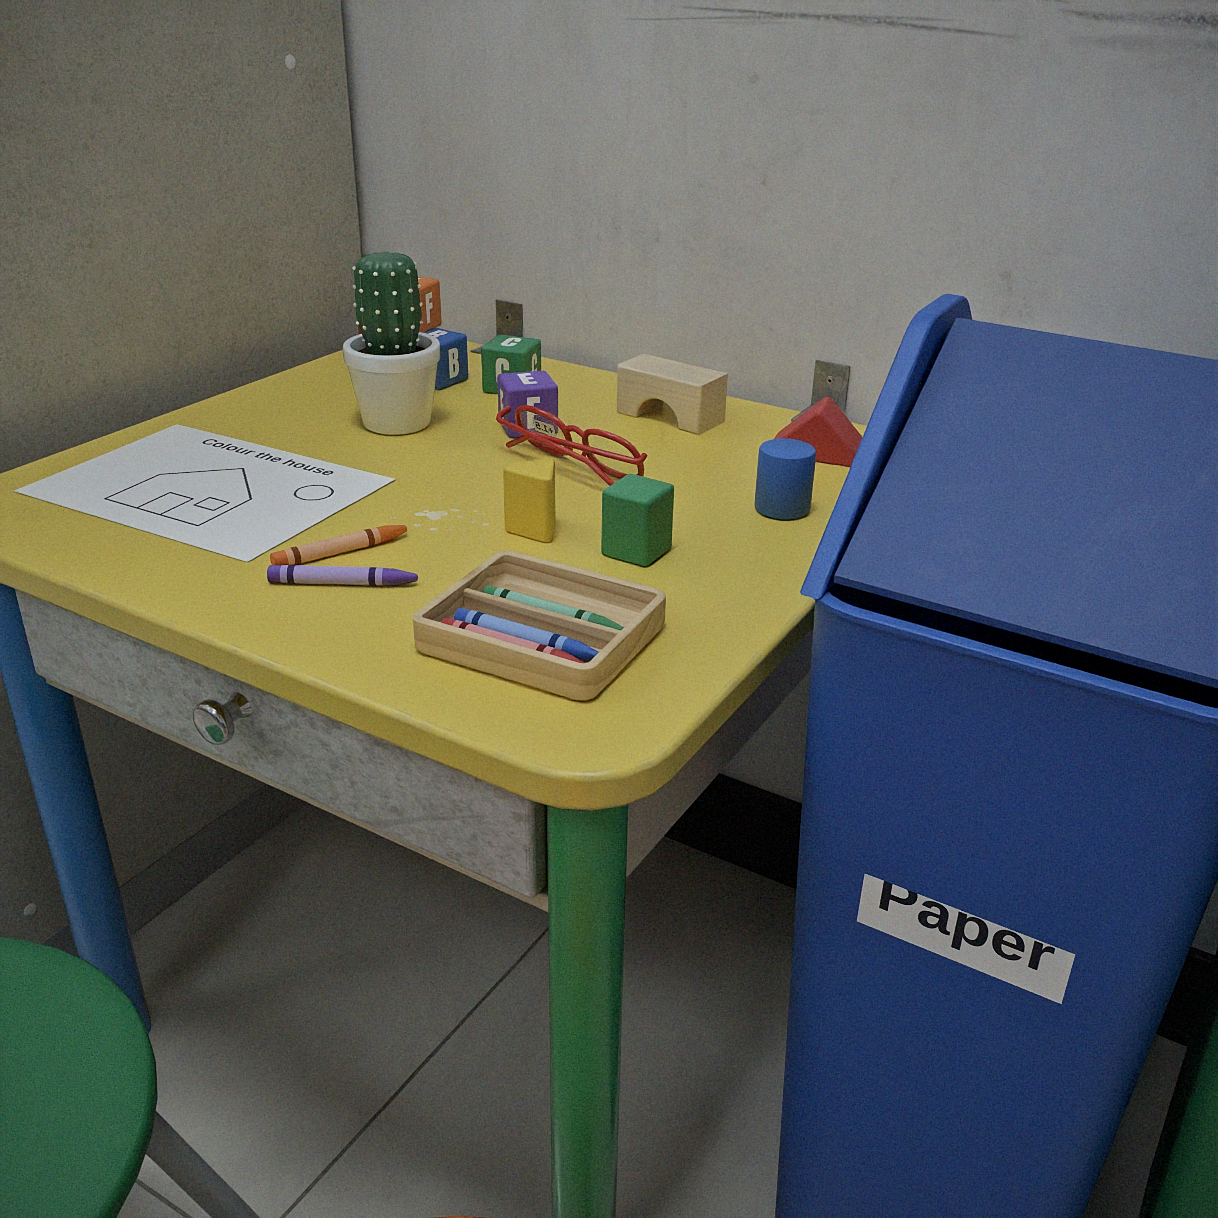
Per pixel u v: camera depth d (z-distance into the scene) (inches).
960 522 22.72
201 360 40.76
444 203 43.68
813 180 36.27
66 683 32.26
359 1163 37.00
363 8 42.06
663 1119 38.56
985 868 23.72
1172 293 32.44
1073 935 23.32
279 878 47.99
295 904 46.73
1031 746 21.96
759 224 37.74
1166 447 22.38
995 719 22.11
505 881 25.85
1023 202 33.45
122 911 38.68
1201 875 21.75
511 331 44.35
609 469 33.93
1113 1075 24.61
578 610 26.00
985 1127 26.87
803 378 39.12
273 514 31.31
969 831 23.53
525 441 36.21
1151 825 21.39
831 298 37.51
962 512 22.82
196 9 36.97
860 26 33.78
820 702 24.29
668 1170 36.98
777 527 31.27
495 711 23.68
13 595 32.13
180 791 45.38
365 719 24.12
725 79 36.41
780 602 27.76
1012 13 31.68
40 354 35.58
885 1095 28.13
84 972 29.20
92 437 37.89
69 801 35.56
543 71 39.45
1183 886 21.82
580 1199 29.22
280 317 43.30
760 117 36.33
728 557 29.72
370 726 24.13
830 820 25.31
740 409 38.99
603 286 41.63
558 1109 28.06
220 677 28.32
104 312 37.05
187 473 33.56
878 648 22.76
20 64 32.75
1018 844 23.06
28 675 33.29
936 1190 28.66
